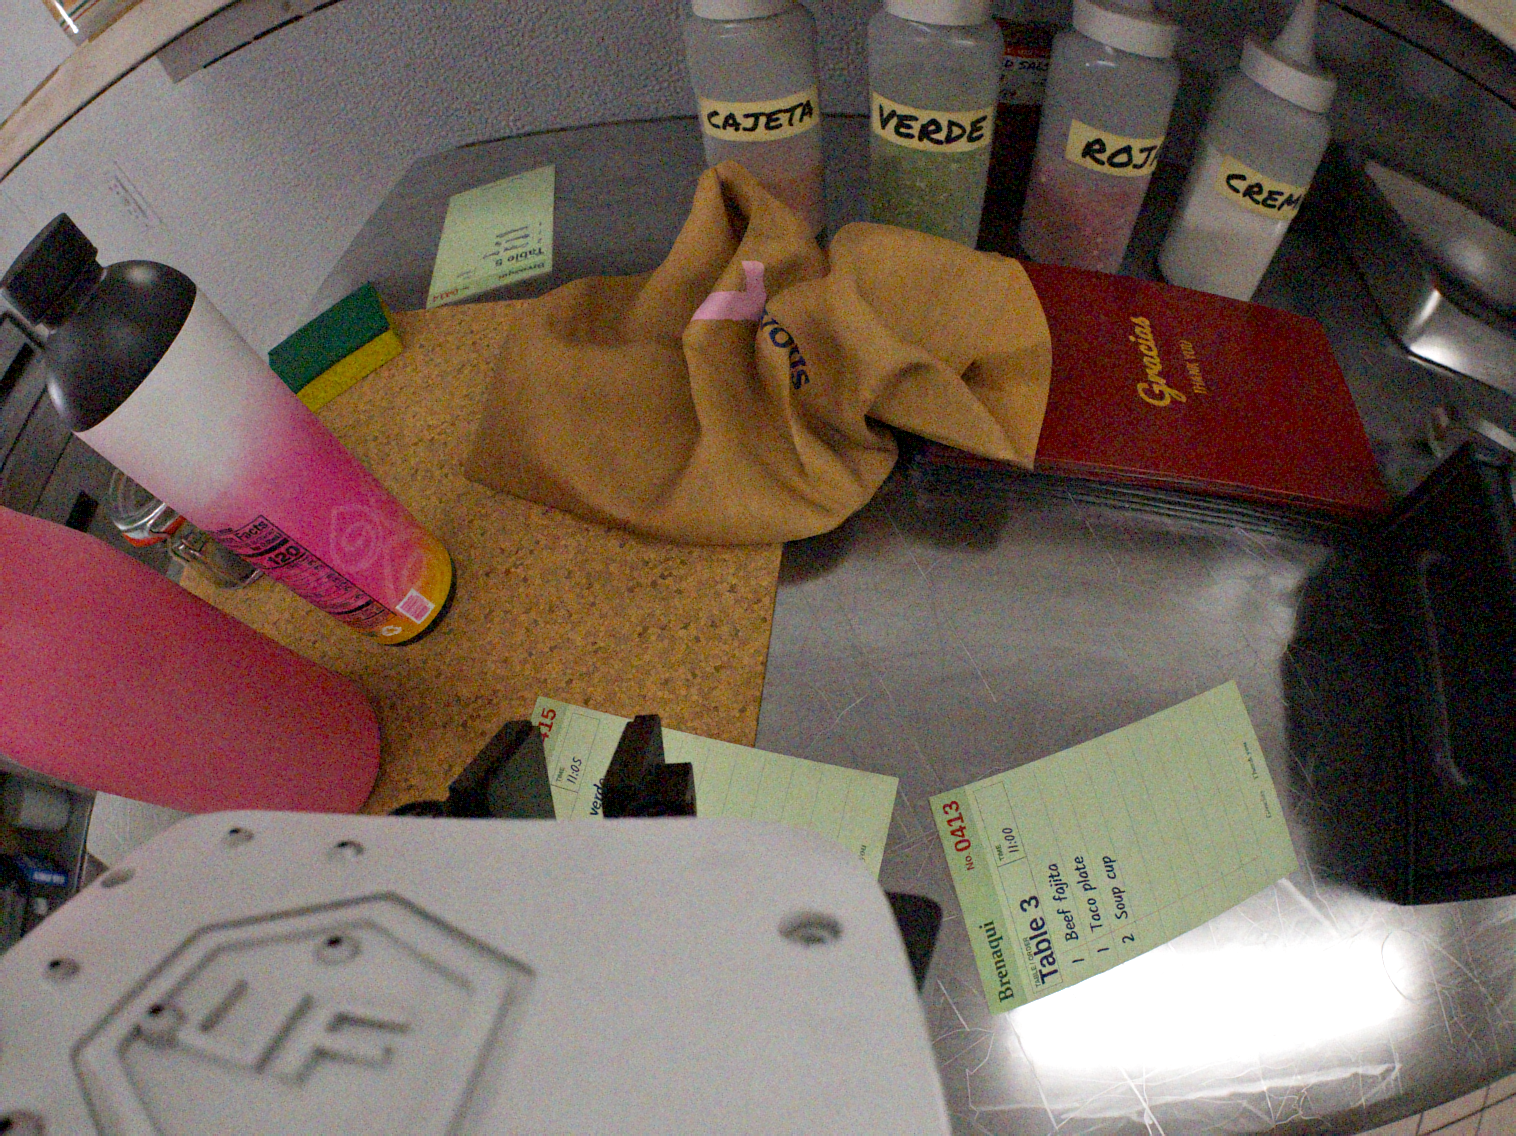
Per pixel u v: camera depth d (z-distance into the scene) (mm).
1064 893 198
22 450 640
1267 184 210
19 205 474
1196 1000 173
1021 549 253
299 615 283
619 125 433
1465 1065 119
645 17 365
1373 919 166
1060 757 218
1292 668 215
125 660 128
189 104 405
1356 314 284
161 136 434
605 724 242
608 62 403
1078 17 192
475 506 292
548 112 450
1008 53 254
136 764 135
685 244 271
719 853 67
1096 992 183
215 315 138
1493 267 261
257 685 180
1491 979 132
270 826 72
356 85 416
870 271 215
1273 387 244
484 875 63
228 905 53
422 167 456
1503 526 141
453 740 248
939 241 216
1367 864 176
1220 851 193
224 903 53
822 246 339
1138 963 184
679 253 274
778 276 255
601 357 275
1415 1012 142
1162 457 237
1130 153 229
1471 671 153
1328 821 188
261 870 60
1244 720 210
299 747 197
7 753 104
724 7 214
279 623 283
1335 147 296
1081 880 199
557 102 440
